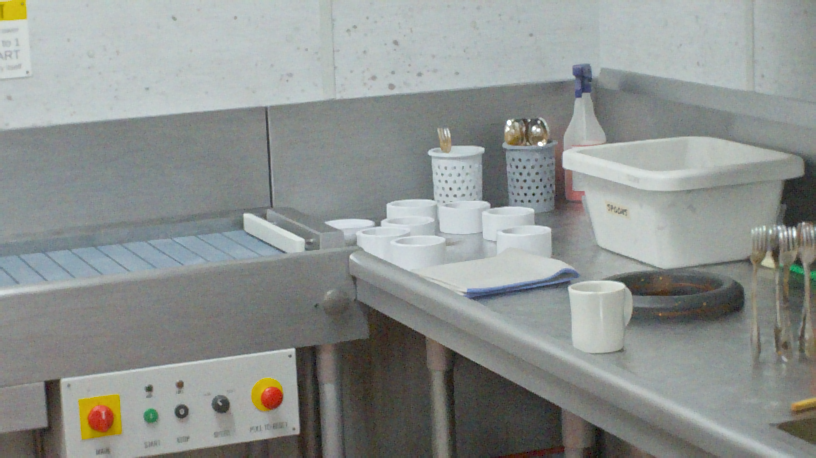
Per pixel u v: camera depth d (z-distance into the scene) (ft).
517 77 14.029
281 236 12.201
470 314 10.105
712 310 10.351
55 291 11.138
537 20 14.019
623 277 10.933
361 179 13.631
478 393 14.287
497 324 9.815
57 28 12.799
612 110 13.979
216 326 11.514
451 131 13.821
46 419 11.228
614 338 9.682
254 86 13.338
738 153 12.223
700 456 8.088
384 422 14.052
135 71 13.027
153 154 13.084
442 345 11.145
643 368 9.367
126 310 11.304
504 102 13.934
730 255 11.658
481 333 9.981
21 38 12.717
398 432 14.103
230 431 11.634
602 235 12.171
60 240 12.662
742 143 12.393
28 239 12.590
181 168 13.167
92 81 12.934
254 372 11.634
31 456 13.158
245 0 13.226
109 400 11.334
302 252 11.742
